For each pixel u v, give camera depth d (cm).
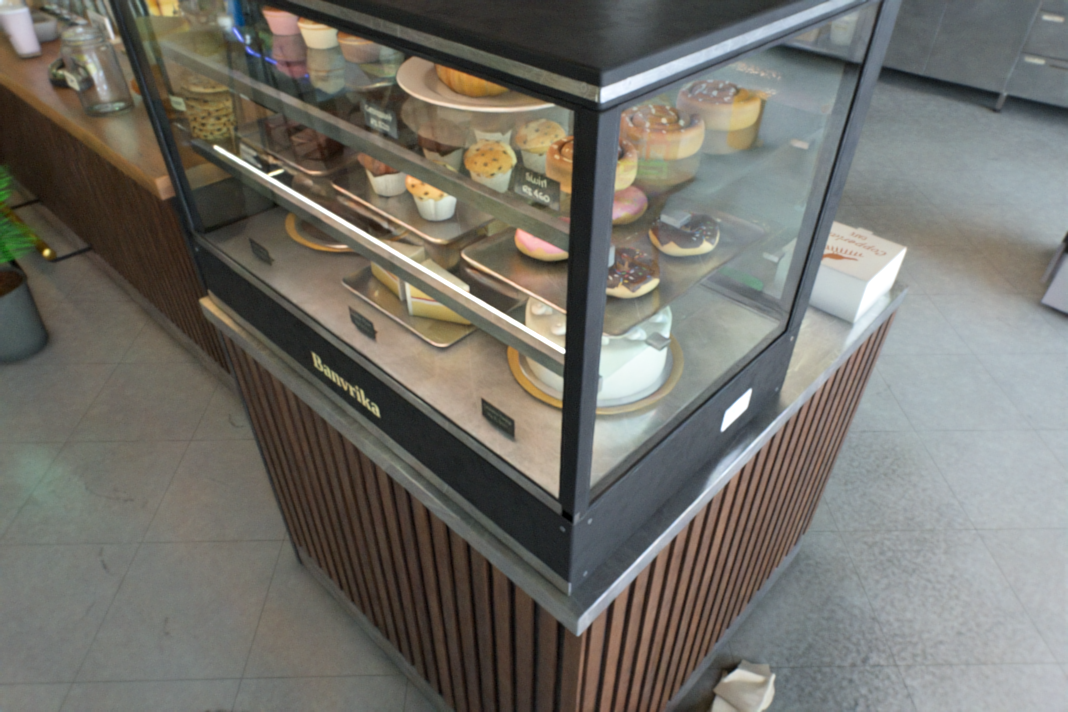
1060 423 241.2
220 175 130.6
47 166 289.3
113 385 253.5
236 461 225.9
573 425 70.3
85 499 213.9
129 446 230.7
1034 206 362.3
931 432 237.6
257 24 193.1
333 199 120.0
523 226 68.6
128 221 240.4
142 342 272.6
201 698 168.3
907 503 214.4
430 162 76.2
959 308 292.9
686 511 99.4
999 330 281.4
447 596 122.8
